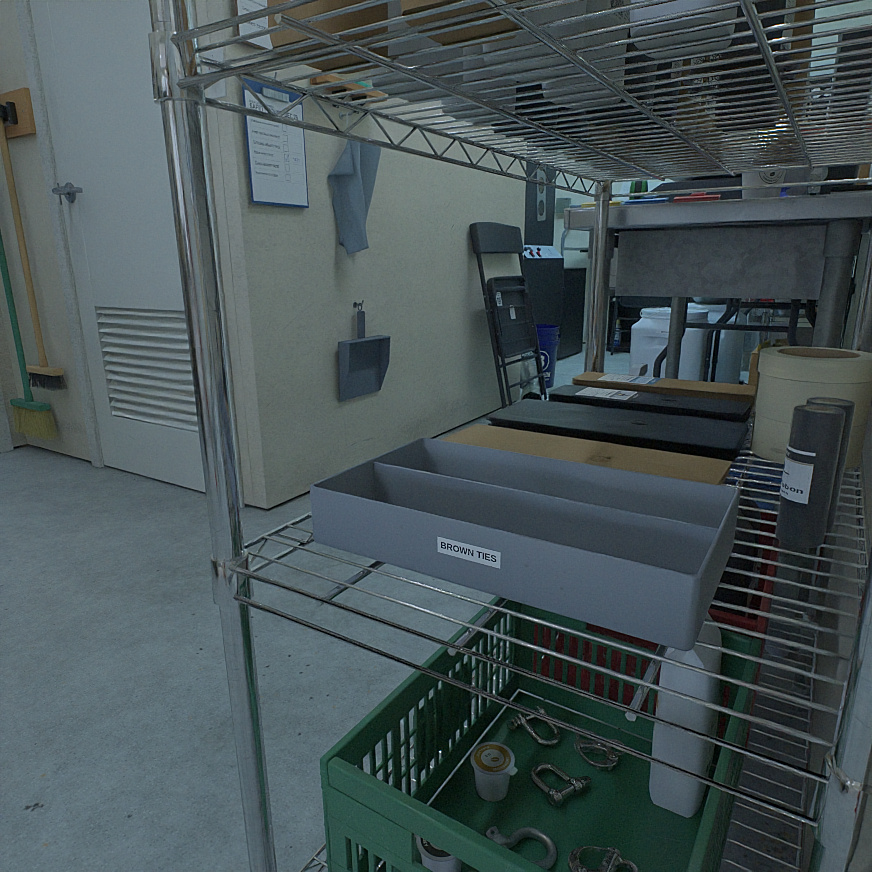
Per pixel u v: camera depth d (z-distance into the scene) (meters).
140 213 1.983
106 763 1.000
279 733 1.060
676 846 0.665
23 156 2.247
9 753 1.023
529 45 0.407
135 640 1.326
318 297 2.057
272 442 1.972
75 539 1.816
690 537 0.437
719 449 0.718
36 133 2.173
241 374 1.906
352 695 1.152
